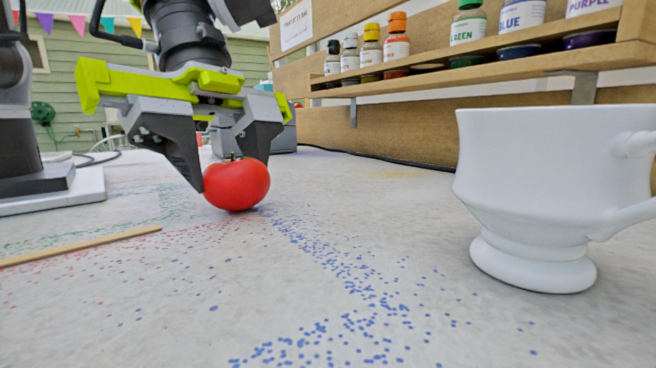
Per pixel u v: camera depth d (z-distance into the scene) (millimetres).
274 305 131
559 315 120
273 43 909
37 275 162
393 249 181
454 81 325
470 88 610
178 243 198
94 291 145
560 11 294
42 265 173
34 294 144
